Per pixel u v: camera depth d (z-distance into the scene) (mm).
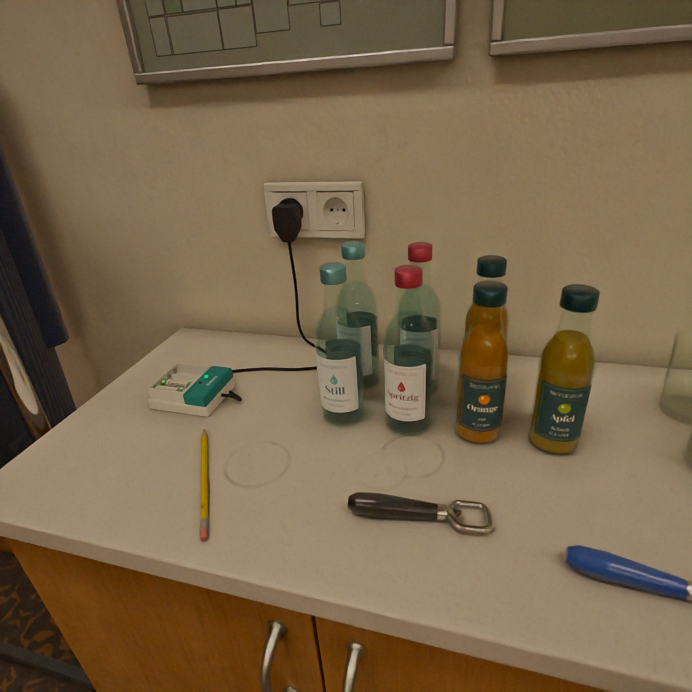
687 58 511
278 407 645
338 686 504
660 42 511
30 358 858
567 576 403
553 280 662
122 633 595
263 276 792
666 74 522
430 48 556
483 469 519
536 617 374
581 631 362
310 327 814
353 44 584
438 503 481
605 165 579
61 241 879
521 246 652
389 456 546
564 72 547
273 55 616
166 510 495
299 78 630
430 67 582
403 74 593
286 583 413
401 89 602
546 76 553
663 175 567
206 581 438
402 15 556
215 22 617
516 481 501
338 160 666
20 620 1348
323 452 559
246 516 481
